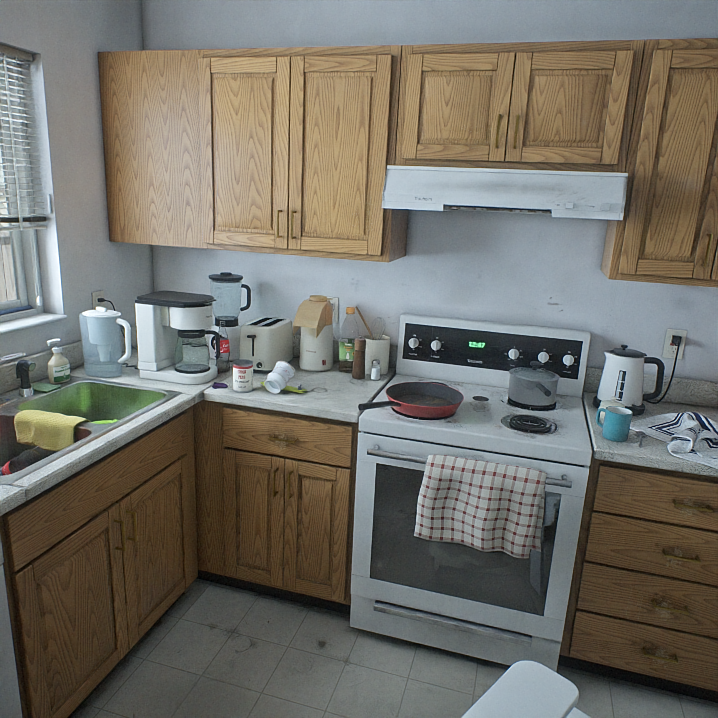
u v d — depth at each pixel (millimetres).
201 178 2362
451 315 2540
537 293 2419
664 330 2318
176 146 2382
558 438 1955
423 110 2074
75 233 2385
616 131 1916
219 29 2527
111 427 1853
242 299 2802
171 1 2557
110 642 1919
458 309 2525
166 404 2082
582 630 2063
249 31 2494
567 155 1973
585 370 2363
